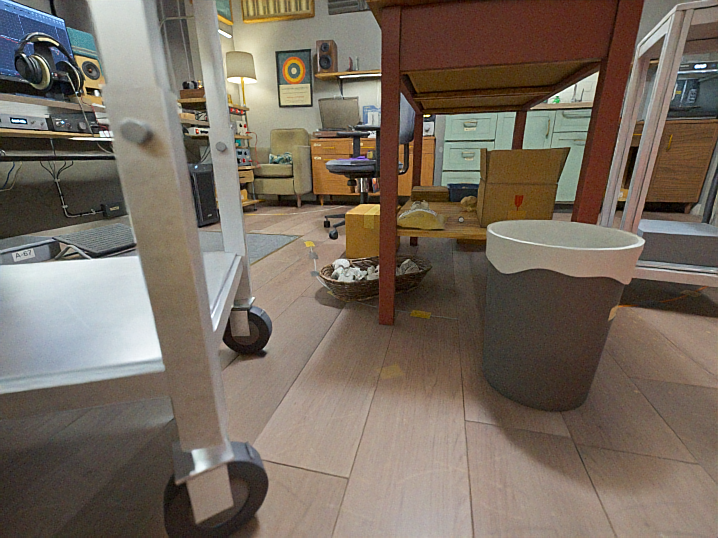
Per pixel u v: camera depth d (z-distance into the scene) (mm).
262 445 617
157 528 481
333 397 738
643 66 1224
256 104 3824
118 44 278
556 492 526
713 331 992
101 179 2352
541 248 584
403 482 544
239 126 2950
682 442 615
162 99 293
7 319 482
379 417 680
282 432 645
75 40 1911
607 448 603
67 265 723
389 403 718
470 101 1495
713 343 930
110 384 370
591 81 3039
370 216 1634
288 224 2616
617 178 1355
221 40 3475
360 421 670
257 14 3475
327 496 524
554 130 2750
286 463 580
